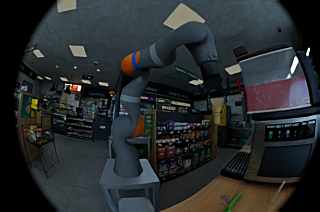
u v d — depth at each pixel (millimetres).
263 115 208
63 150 1009
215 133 2085
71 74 2426
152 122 1395
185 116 2024
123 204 421
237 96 3166
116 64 2492
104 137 2783
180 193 894
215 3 555
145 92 3863
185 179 1279
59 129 1695
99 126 2733
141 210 400
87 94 4409
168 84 4376
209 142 2118
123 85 3345
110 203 259
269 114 184
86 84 3974
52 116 1504
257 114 233
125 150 488
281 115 133
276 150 120
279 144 117
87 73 2737
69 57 1384
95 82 3847
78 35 855
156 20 1084
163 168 1225
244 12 457
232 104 3364
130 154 499
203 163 1814
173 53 328
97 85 4336
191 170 1574
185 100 5143
